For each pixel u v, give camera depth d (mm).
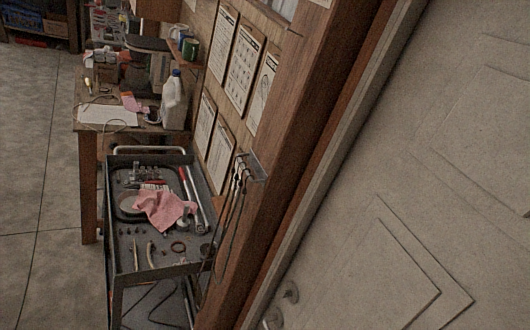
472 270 529
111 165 1652
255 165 907
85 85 2016
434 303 583
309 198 842
